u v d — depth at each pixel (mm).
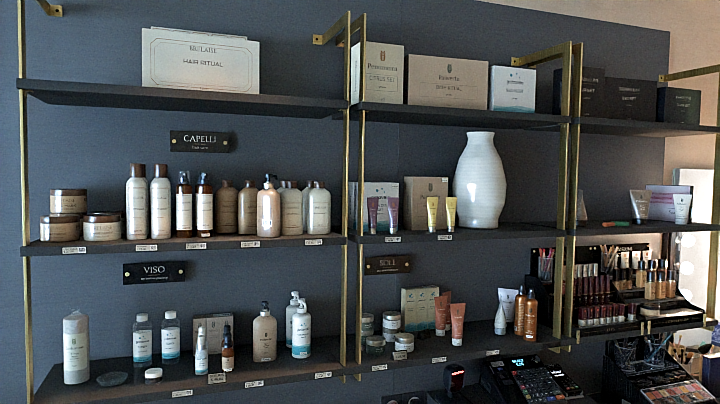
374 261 1673
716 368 2033
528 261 1920
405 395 1757
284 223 1375
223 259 1520
